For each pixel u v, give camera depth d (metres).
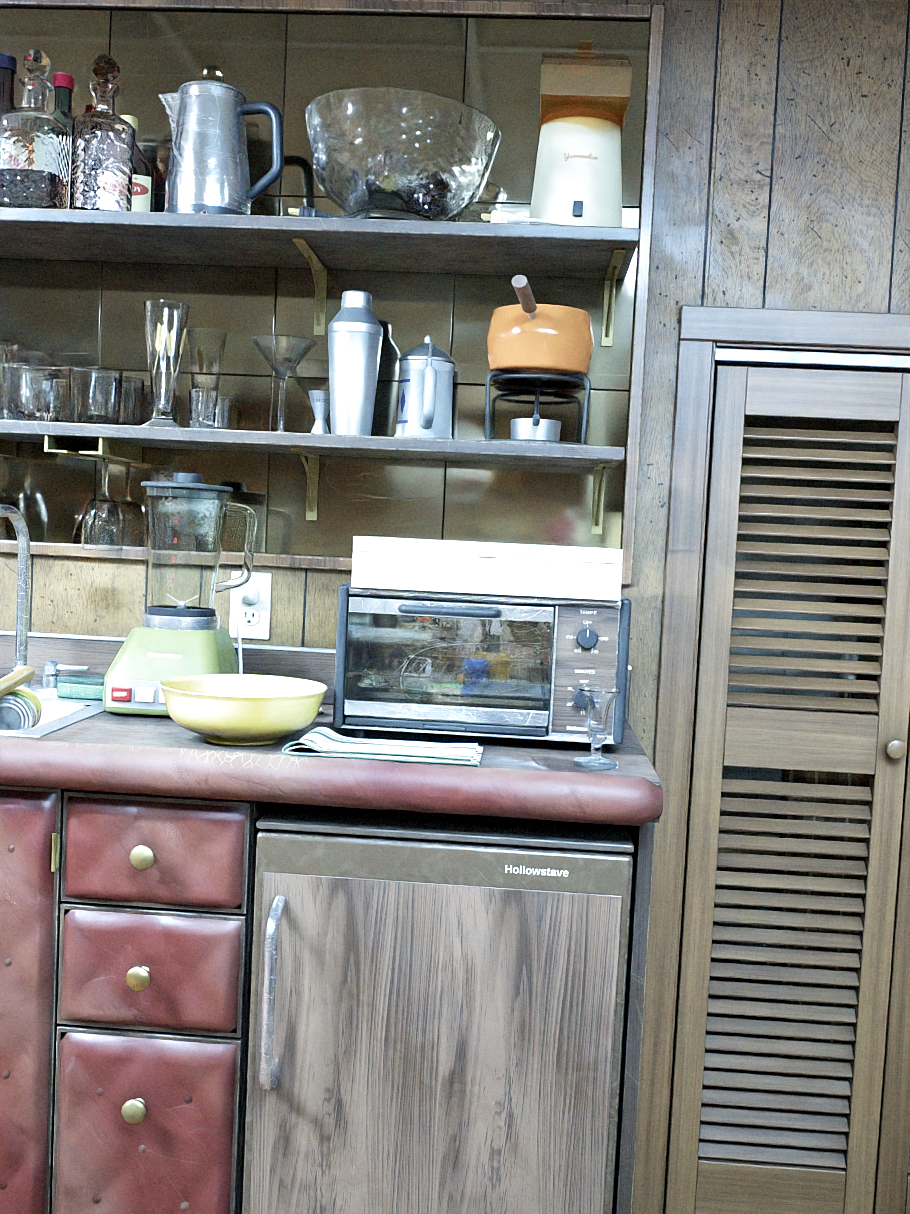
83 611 2.017
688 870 1.986
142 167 1.895
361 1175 1.502
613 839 1.485
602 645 1.620
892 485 1.945
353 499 1.971
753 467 1.961
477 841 1.472
